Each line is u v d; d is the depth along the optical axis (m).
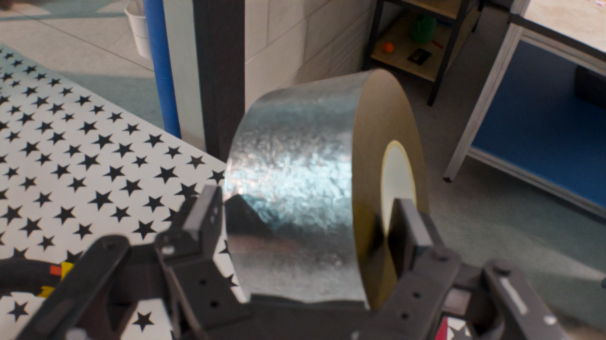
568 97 1.896
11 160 0.727
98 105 0.850
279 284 0.169
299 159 0.163
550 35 1.181
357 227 0.152
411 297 0.104
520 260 1.519
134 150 0.771
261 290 0.175
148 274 0.126
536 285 1.448
